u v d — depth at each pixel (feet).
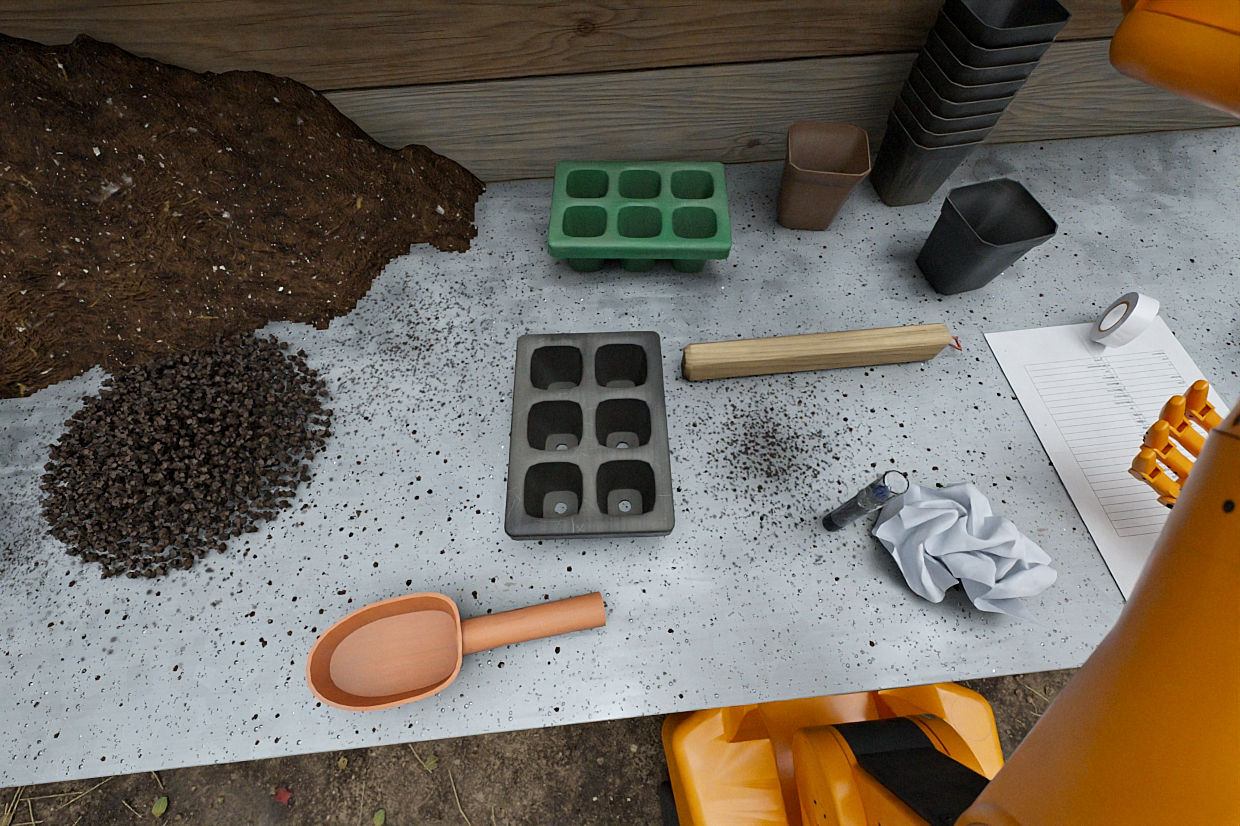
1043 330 1.813
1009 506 1.535
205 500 1.518
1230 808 0.413
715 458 1.614
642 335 1.579
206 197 1.723
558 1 1.613
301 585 1.454
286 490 1.581
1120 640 0.525
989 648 1.364
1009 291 1.898
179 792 3.580
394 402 1.715
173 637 1.396
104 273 1.644
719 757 2.588
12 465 1.627
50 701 1.330
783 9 1.696
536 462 1.400
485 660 1.363
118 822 3.505
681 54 1.792
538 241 2.034
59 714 1.317
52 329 1.712
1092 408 1.673
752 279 1.936
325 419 1.657
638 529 1.310
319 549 1.499
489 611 1.414
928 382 1.729
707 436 1.648
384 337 1.834
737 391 1.721
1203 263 1.949
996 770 2.552
